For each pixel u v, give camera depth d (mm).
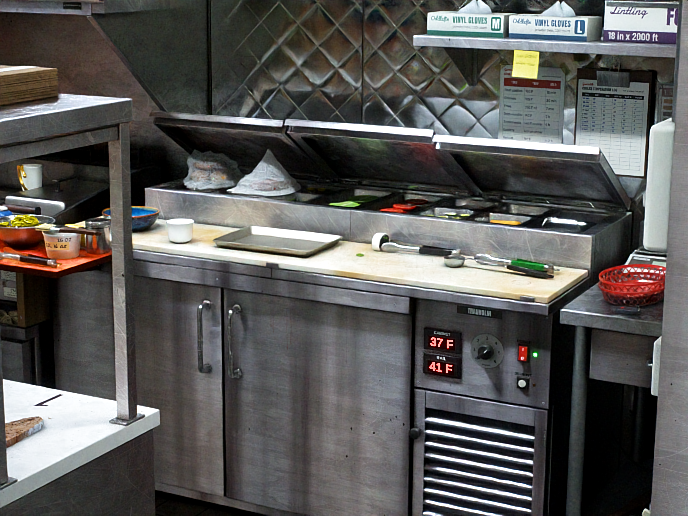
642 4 3854
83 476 2438
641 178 4124
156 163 4968
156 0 4382
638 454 4243
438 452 3850
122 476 2545
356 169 4498
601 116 4142
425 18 4374
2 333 4352
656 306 3572
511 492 3764
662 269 3715
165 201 4480
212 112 4815
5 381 2784
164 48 4537
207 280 4035
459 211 4201
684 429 1447
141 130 4972
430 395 3809
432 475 3872
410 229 4089
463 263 3869
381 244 4059
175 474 4268
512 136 4313
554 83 4215
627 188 4180
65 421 2558
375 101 4514
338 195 4442
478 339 3704
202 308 4049
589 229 3921
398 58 4445
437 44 4067
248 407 4088
